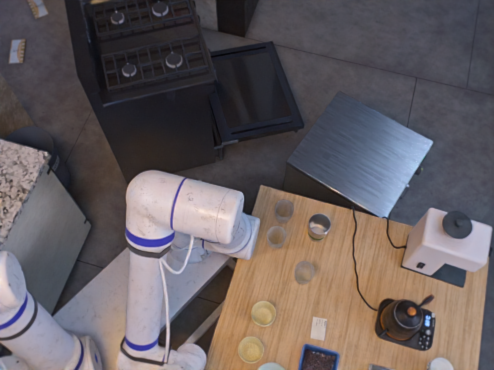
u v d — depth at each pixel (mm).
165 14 2669
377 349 1819
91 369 1641
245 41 3620
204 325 2658
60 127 3333
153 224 1282
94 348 1734
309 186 2330
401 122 3329
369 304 1886
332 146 2304
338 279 1926
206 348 2744
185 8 2685
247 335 1843
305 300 1894
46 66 3541
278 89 3210
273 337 1839
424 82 3460
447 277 1904
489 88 3435
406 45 3593
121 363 1552
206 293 2868
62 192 2469
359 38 3623
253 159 3223
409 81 3464
